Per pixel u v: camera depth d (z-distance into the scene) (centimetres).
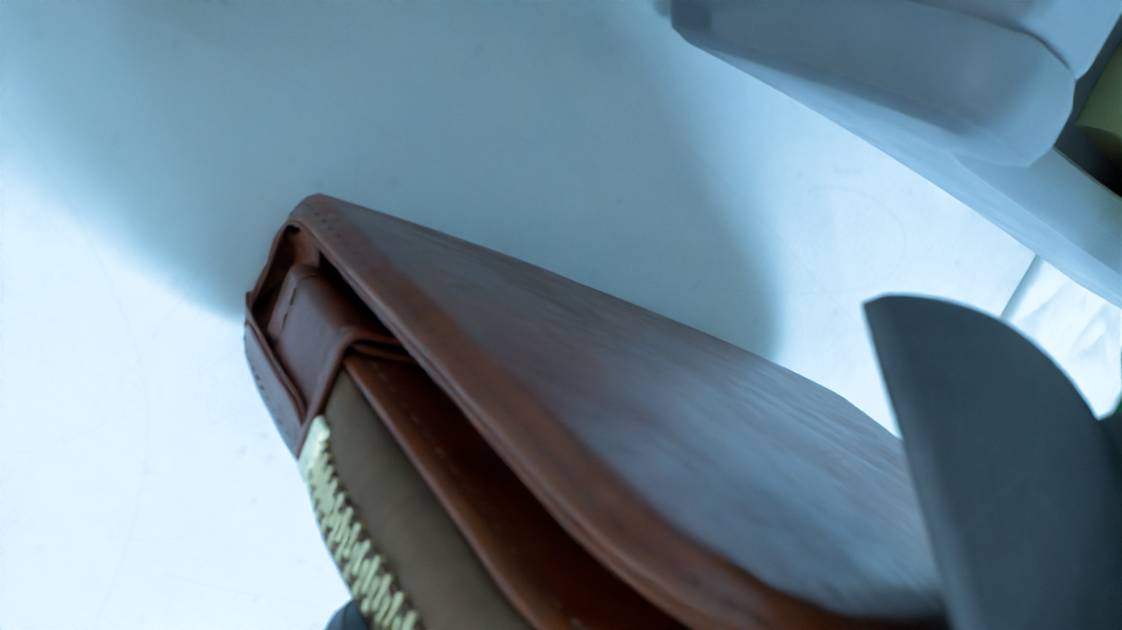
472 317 7.0
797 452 8.4
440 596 6.0
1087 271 12.7
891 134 9.6
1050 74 6.3
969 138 6.9
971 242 15.2
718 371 10.1
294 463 13.0
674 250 12.9
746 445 7.6
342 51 9.1
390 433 7.3
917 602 6.2
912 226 14.3
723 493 6.0
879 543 7.0
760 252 13.5
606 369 7.4
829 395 13.7
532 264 11.0
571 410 6.0
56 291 9.8
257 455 12.6
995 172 9.9
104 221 9.5
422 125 10.1
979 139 6.8
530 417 5.8
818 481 7.7
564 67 10.2
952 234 14.8
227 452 12.4
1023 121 6.5
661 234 12.6
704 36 9.4
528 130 10.7
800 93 10.1
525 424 5.8
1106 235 10.9
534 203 11.5
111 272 9.9
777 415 9.6
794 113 11.8
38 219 9.1
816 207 13.2
